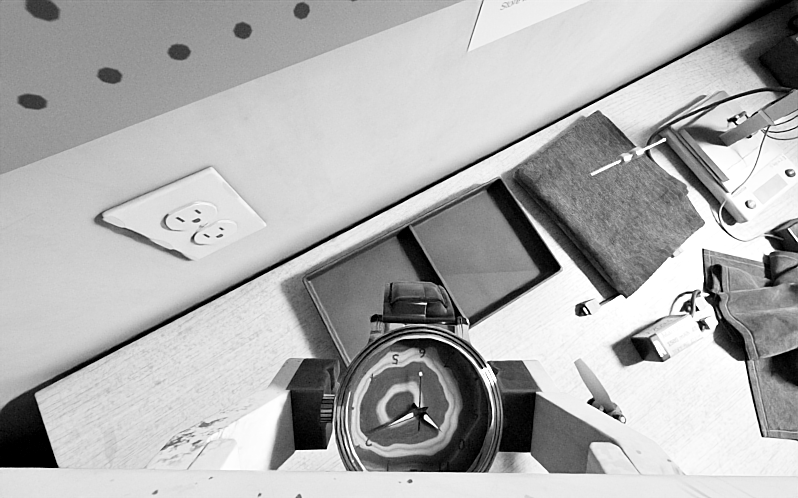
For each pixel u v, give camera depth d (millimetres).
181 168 208
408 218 454
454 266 438
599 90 543
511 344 421
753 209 492
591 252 446
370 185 386
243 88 182
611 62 458
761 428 422
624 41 417
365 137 291
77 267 237
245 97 188
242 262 382
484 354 415
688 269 476
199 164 214
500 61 300
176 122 178
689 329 416
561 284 450
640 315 450
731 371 441
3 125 117
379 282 422
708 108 485
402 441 77
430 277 431
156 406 364
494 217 463
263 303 405
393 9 162
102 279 266
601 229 461
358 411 78
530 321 432
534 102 434
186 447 63
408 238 442
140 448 352
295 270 419
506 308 434
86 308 291
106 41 111
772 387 438
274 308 404
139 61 122
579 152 493
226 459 60
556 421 76
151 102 138
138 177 197
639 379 426
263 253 392
